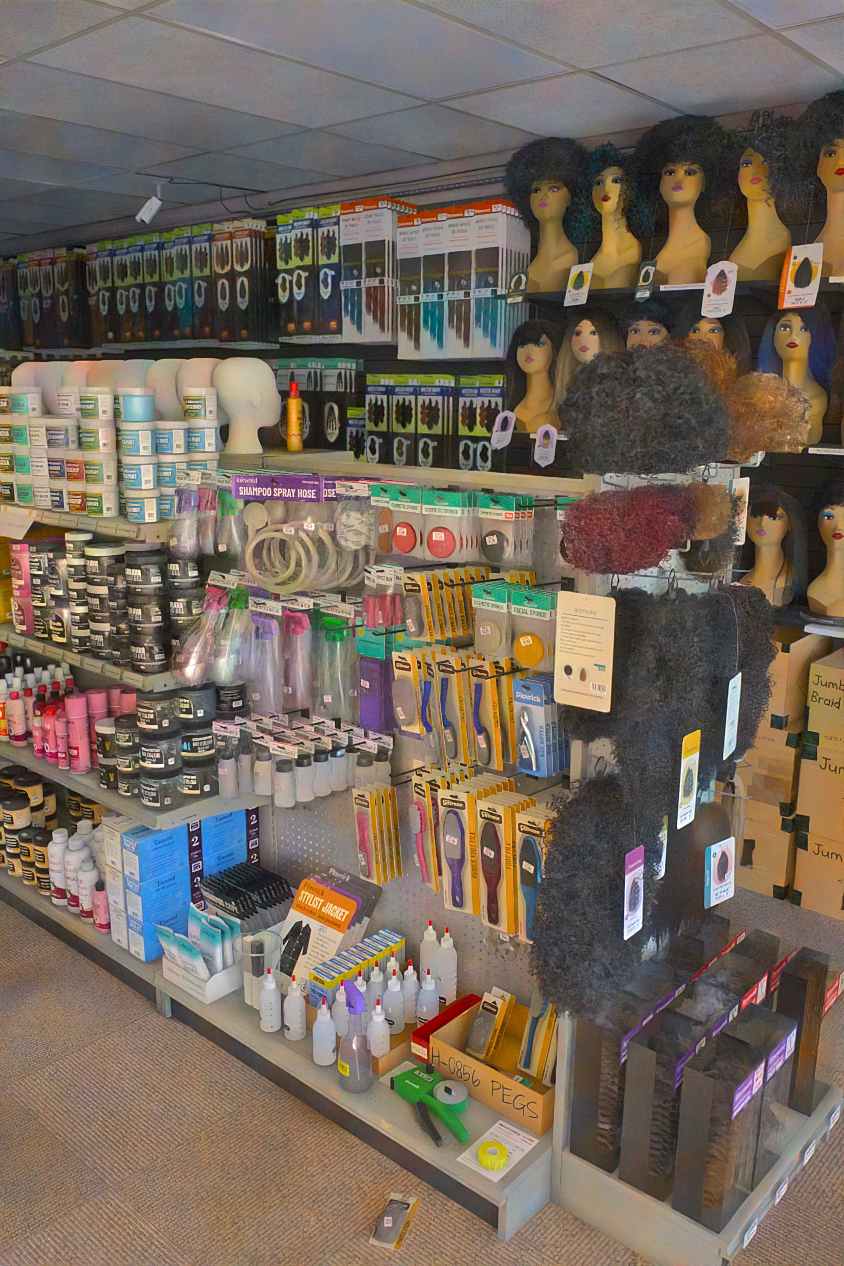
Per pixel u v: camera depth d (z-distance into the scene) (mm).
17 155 4432
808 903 3556
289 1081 2603
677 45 2935
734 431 1970
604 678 1780
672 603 1858
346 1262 2105
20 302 6723
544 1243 2157
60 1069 2697
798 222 3597
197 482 2599
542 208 3989
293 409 3079
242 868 3014
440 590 2273
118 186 5169
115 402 2788
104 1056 2753
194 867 3009
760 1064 2004
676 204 3668
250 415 2995
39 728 3225
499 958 2624
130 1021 2908
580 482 2226
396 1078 2402
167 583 2746
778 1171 2161
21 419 2960
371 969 2717
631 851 1983
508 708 2291
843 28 2776
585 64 3127
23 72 3237
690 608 1888
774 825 3593
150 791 2844
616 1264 2103
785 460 3789
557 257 4080
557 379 4069
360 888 2869
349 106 3643
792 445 2128
